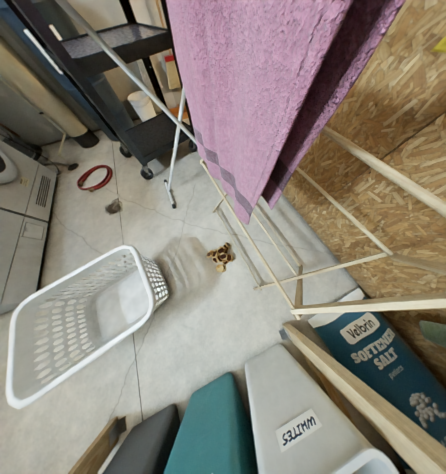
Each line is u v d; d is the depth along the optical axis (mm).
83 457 437
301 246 826
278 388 417
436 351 512
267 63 92
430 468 185
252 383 477
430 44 296
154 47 650
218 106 173
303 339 499
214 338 655
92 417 564
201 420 432
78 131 1271
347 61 80
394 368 493
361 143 470
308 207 814
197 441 376
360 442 248
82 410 575
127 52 605
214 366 611
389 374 488
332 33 61
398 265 514
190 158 1242
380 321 564
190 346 647
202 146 370
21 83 936
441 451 183
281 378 446
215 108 178
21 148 1211
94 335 670
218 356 625
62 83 1000
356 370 514
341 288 716
